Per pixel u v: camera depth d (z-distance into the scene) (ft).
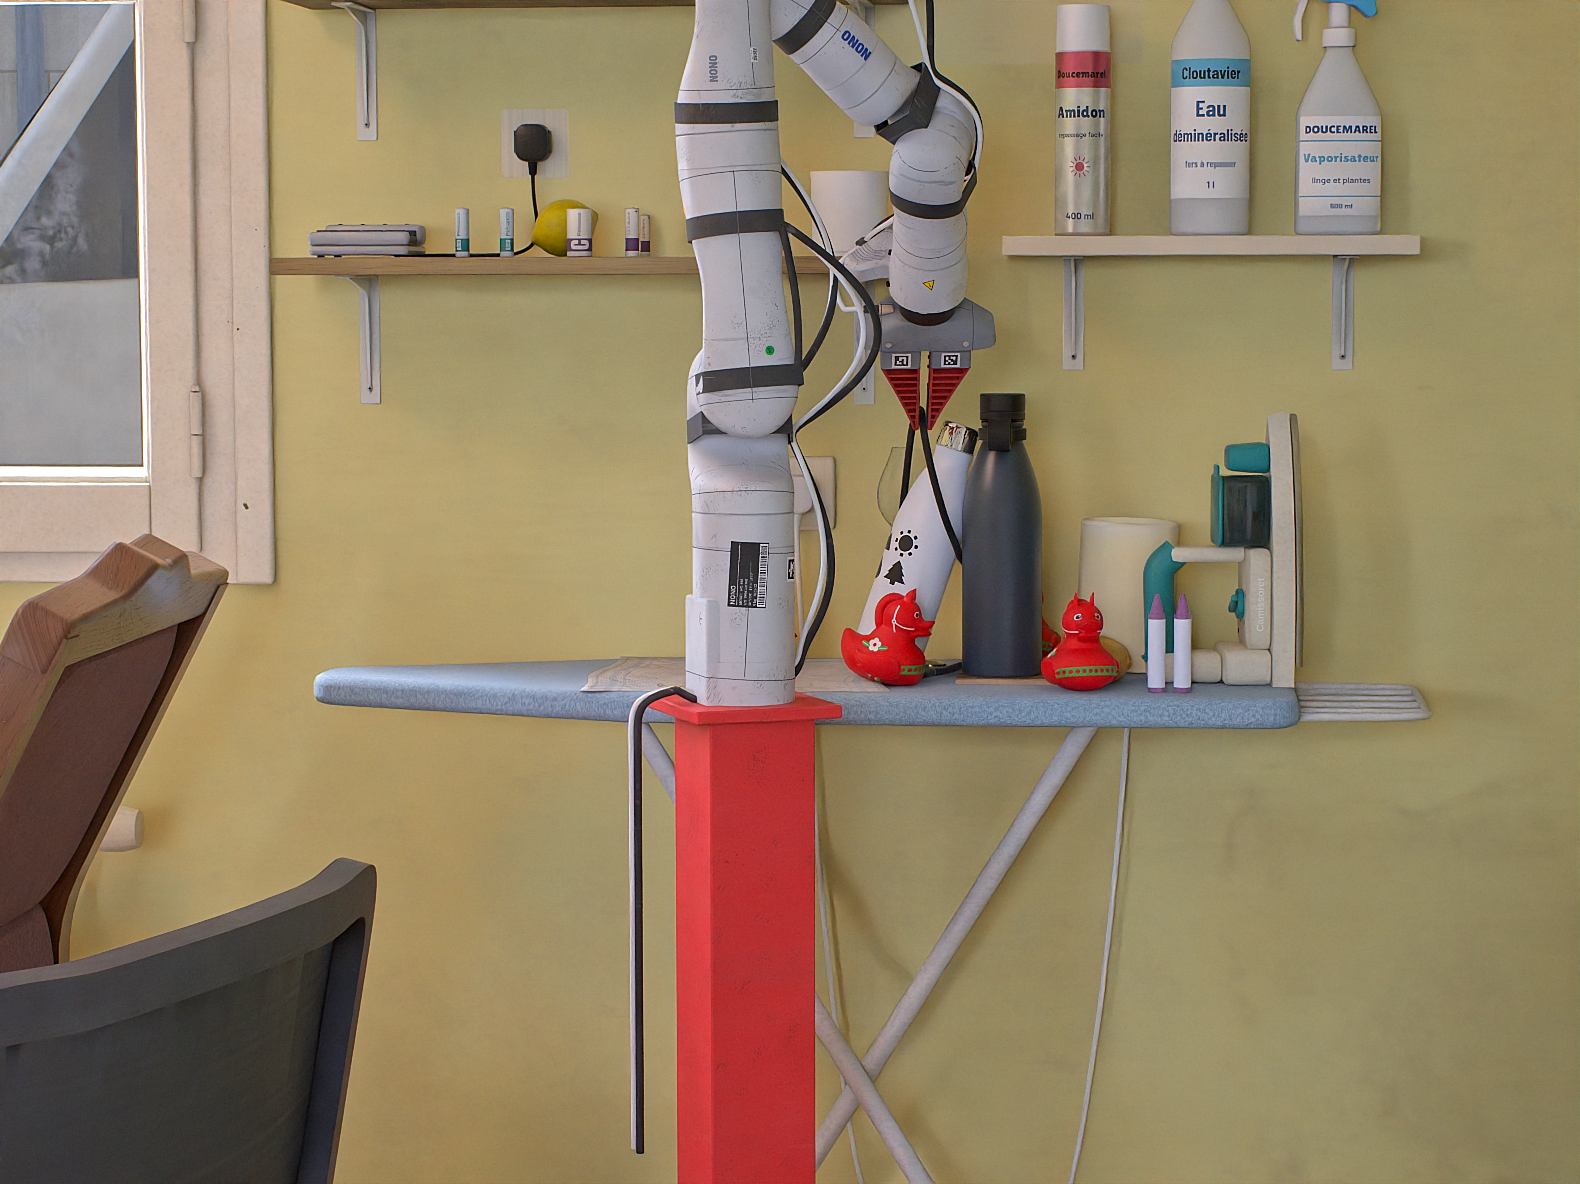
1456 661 12.661
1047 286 12.675
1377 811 12.733
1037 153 12.637
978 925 12.899
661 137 12.753
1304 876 12.777
